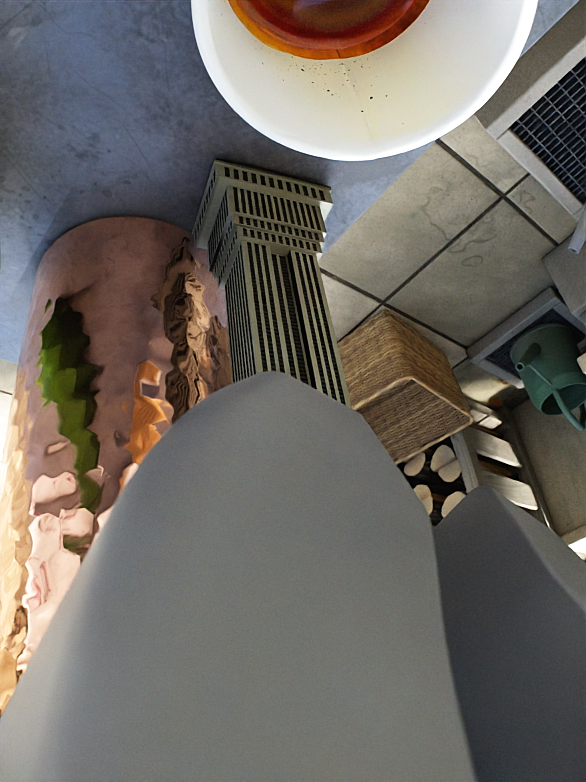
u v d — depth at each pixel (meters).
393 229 1.274
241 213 0.166
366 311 1.492
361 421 0.067
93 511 0.128
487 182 1.190
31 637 0.113
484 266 1.405
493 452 1.758
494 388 1.887
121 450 0.138
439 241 1.320
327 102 0.117
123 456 0.137
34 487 0.134
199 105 0.161
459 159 1.134
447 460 1.722
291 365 0.146
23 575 0.122
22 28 0.132
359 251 1.318
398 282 1.420
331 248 1.301
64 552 0.122
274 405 0.052
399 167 0.188
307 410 0.057
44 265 0.189
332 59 0.128
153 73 0.150
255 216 0.168
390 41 0.125
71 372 0.151
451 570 0.074
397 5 0.123
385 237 1.292
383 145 0.110
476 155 1.127
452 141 1.094
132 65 0.147
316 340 0.150
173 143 0.170
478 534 0.073
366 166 0.187
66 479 0.133
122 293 0.167
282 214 0.173
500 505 0.072
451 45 0.110
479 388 1.874
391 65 0.122
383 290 1.437
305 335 0.151
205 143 0.172
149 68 0.148
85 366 0.151
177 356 0.163
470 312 1.548
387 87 0.119
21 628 0.115
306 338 0.150
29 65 0.141
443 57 0.111
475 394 1.902
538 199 1.239
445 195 1.208
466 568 0.071
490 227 1.298
